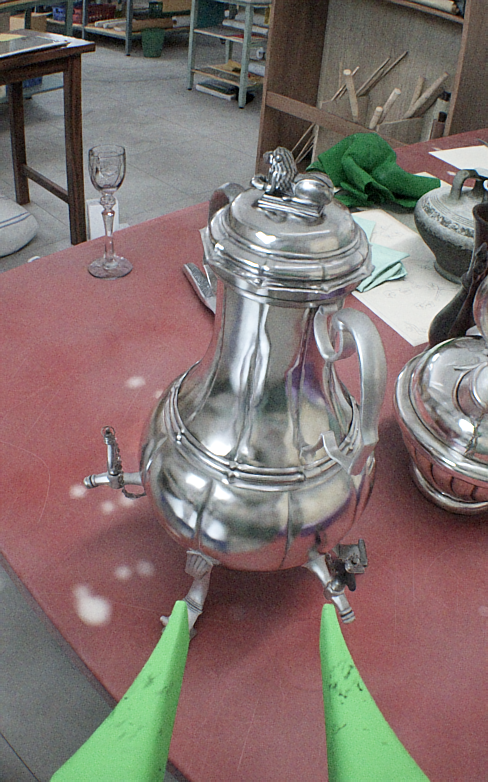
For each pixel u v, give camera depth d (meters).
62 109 3.799
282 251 0.298
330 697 0.147
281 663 0.460
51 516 0.546
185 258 0.886
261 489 0.368
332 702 0.143
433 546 0.551
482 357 0.520
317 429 0.372
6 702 1.132
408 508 0.583
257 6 3.433
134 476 0.452
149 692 0.144
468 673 0.456
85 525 0.543
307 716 0.427
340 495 0.382
